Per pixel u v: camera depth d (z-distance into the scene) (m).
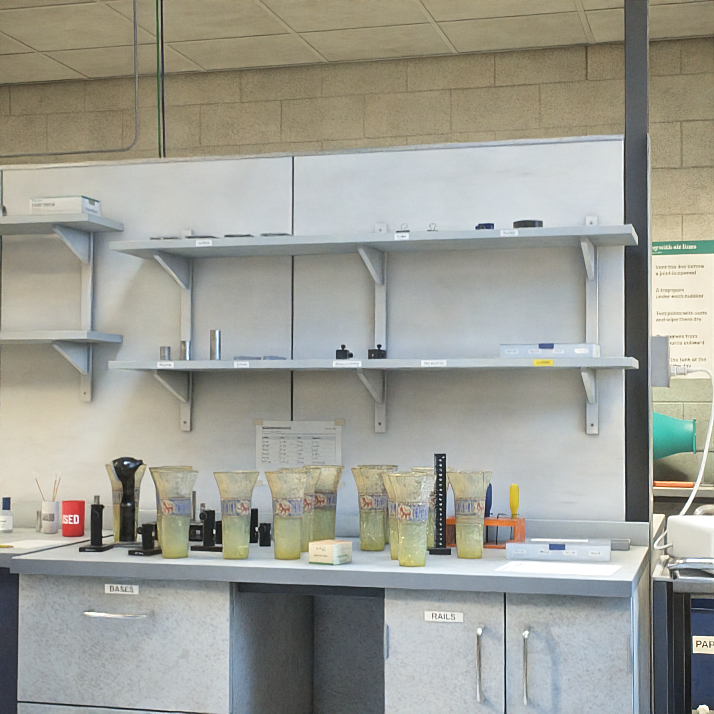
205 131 6.287
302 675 2.927
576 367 2.757
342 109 6.110
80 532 3.007
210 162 3.154
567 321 2.917
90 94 6.453
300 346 3.078
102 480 3.200
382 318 3.015
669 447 5.392
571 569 2.412
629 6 2.924
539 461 2.922
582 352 2.748
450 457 2.975
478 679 2.329
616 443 2.880
